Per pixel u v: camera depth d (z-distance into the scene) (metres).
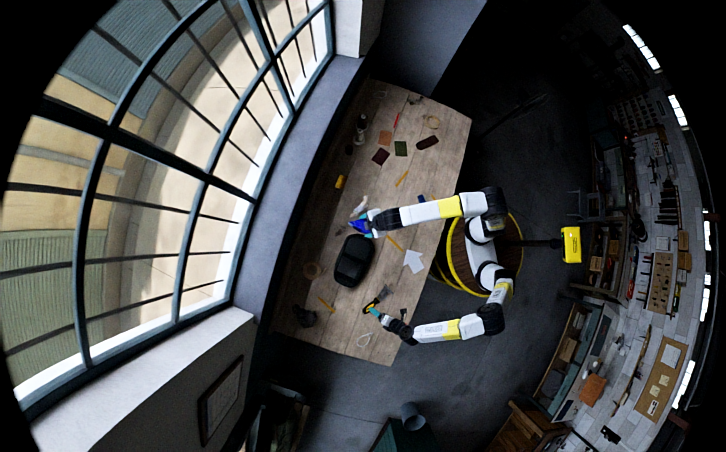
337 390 2.209
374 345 1.269
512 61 1.837
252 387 1.115
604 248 2.003
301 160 0.811
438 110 1.129
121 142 0.167
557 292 2.245
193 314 0.594
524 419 1.975
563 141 2.020
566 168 2.067
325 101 0.783
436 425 2.345
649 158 0.872
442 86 1.822
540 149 2.024
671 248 0.712
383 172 1.163
